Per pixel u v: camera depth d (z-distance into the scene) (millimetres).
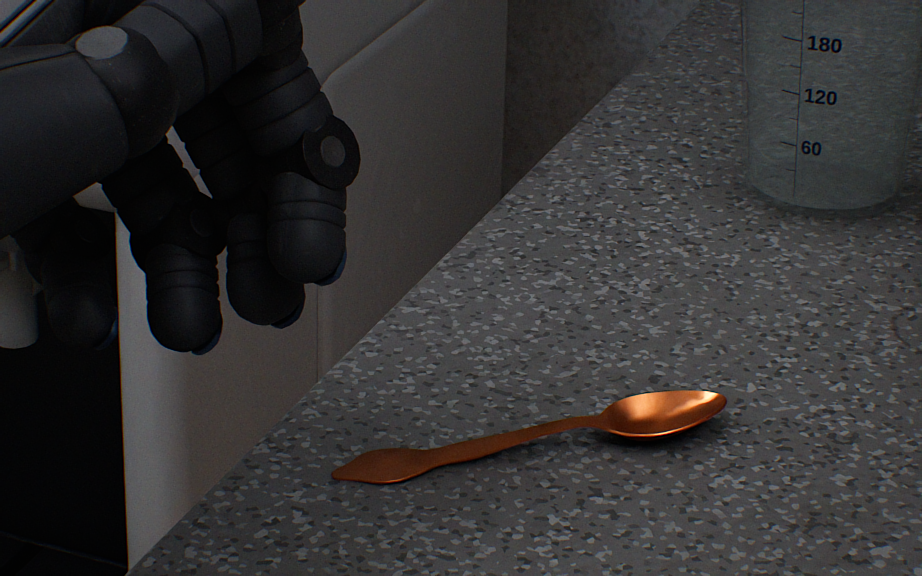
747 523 706
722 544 696
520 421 755
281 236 674
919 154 945
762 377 783
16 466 1109
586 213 889
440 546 691
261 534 694
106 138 601
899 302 833
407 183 1082
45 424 1094
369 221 1050
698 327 813
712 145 946
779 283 843
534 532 699
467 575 678
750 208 896
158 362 908
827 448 745
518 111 1222
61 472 1101
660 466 733
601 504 713
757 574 682
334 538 693
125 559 1107
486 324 811
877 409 767
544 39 1202
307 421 751
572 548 692
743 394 773
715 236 875
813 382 781
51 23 614
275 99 673
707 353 797
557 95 1211
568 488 721
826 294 837
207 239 713
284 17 642
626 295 832
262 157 685
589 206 894
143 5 625
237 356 954
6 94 587
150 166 708
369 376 777
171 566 678
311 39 962
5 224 592
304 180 677
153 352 907
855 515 711
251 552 685
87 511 1104
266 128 675
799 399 771
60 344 1074
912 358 797
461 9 1103
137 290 898
